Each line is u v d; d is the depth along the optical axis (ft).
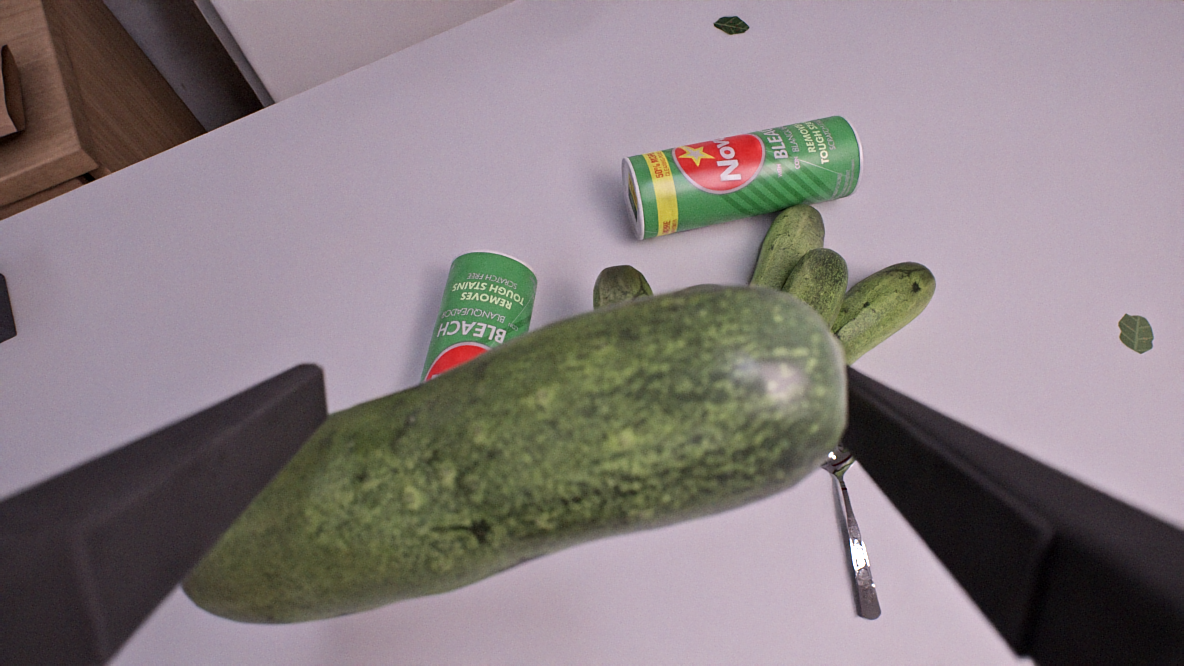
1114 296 1.624
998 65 2.010
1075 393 1.510
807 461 0.309
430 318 1.668
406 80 2.077
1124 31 2.058
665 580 1.355
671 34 2.131
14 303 1.737
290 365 1.620
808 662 1.276
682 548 1.383
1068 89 1.952
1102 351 1.557
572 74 2.062
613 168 1.877
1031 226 1.730
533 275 1.551
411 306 1.687
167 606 1.368
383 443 0.368
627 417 0.304
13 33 2.396
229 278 1.748
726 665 1.278
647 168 1.593
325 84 2.083
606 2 2.218
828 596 1.329
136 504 0.225
